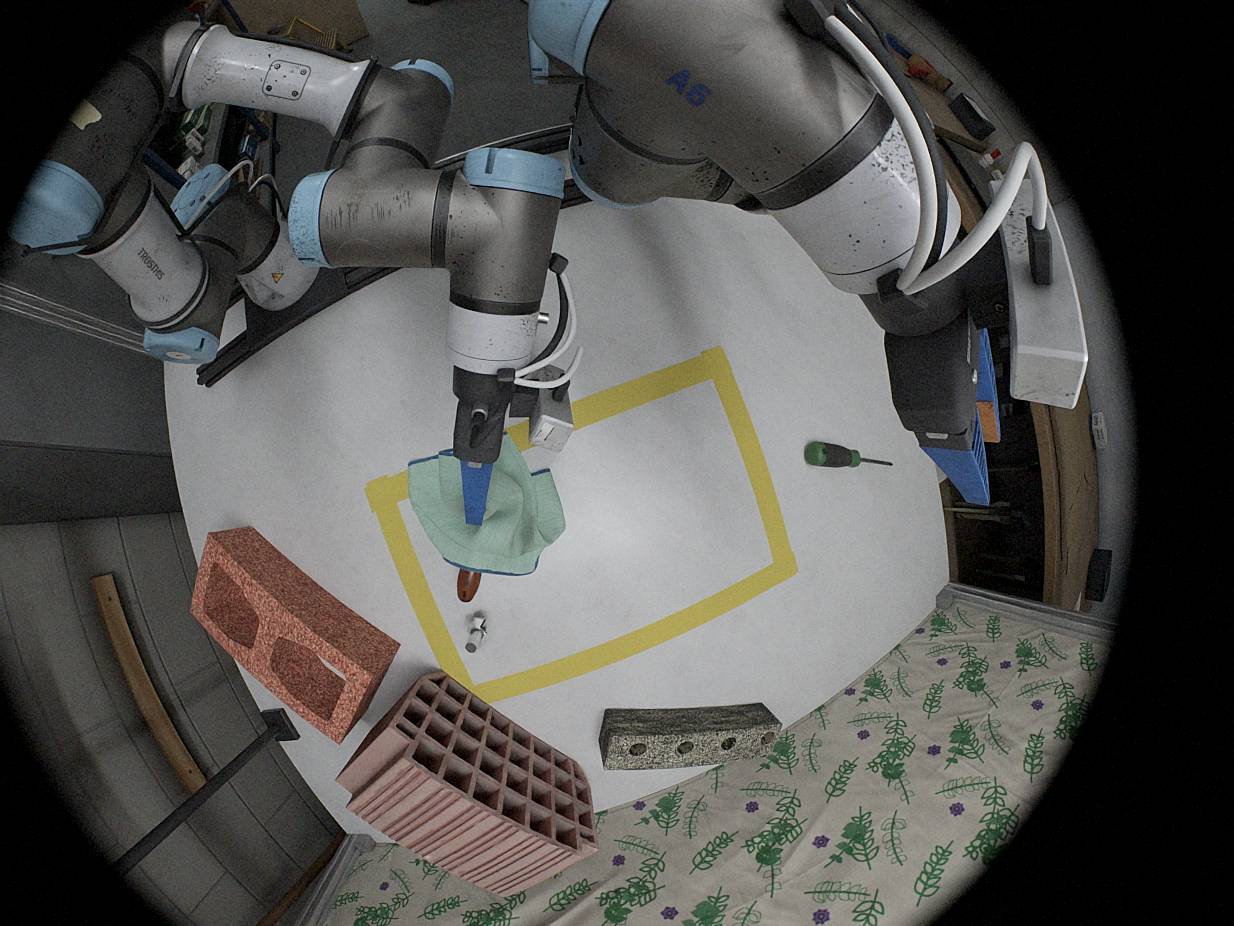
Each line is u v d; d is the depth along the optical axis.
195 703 0.592
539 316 0.234
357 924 0.226
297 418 0.437
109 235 0.089
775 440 0.436
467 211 0.166
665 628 0.430
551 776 0.361
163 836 0.125
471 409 0.256
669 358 0.439
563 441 0.254
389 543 0.433
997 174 0.265
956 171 0.283
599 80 0.073
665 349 0.439
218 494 0.434
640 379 0.438
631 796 0.422
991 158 0.243
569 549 0.433
